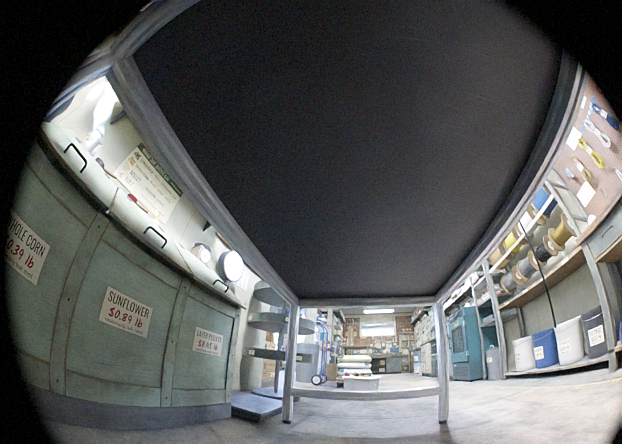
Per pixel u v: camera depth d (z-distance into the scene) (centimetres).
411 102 24.1
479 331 223.4
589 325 49.4
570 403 27.3
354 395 91.6
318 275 89.6
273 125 30.1
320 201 49.6
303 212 53.6
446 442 51.1
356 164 38.7
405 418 97.4
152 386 42.8
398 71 19.1
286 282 98.6
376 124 29.5
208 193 43.1
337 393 92.4
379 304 111.0
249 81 20.9
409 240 62.4
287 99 25.3
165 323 55.5
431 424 77.6
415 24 10.1
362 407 139.5
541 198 100.1
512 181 33.1
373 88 22.9
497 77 13.2
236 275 161.6
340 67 19.7
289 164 39.1
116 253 36.1
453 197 43.3
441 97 21.6
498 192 37.7
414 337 787.2
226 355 89.3
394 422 91.8
